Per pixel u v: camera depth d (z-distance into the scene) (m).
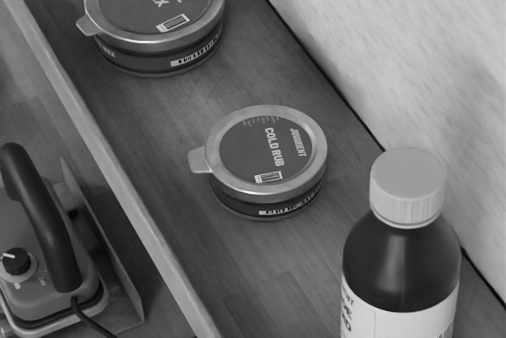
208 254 0.766
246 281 0.752
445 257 0.618
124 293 1.262
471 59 0.664
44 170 1.374
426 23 0.696
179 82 0.859
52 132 1.409
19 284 1.203
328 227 0.776
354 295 0.635
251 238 0.772
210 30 0.857
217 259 0.763
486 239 0.729
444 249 0.616
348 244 0.632
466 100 0.686
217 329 0.713
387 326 0.636
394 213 0.590
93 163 1.378
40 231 1.161
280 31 0.888
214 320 0.735
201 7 0.855
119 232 1.316
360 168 0.805
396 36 0.737
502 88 0.645
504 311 0.732
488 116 0.670
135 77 0.864
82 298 1.215
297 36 0.885
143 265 1.288
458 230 0.759
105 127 0.835
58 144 1.398
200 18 0.846
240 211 0.777
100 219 1.328
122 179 0.786
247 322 0.733
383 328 0.638
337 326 0.729
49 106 1.435
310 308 0.738
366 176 0.801
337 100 0.843
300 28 0.874
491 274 0.740
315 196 0.784
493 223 0.712
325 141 0.780
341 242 0.768
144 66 0.854
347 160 0.810
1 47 1.500
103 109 0.845
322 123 0.831
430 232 0.607
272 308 0.739
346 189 0.794
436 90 0.716
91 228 1.313
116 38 0.839
